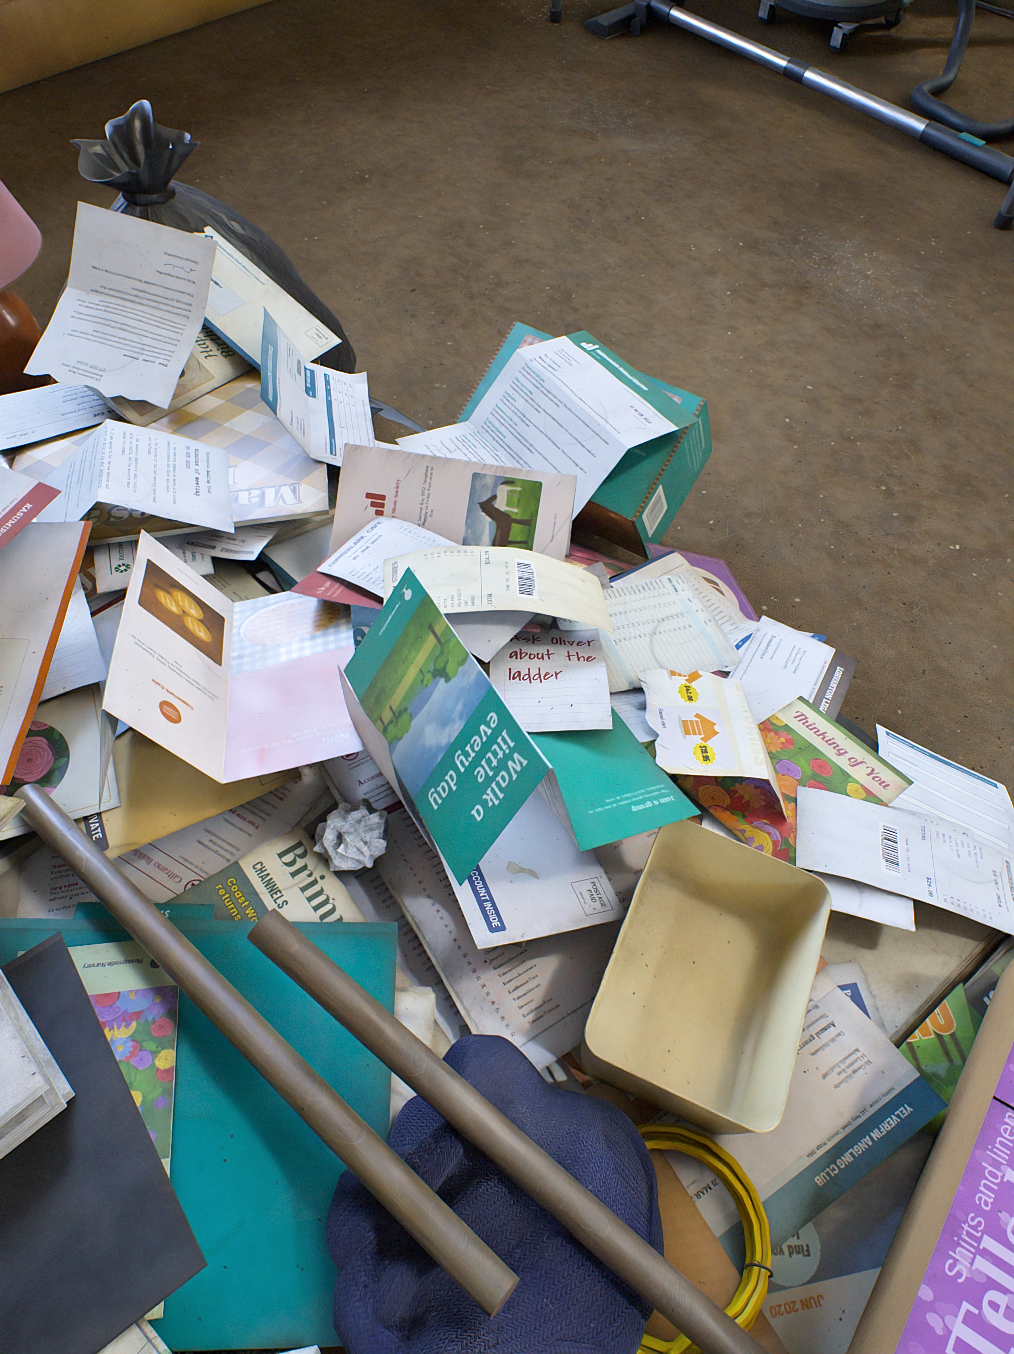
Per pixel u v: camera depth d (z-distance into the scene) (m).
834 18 2.006
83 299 0.979
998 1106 0.486
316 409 0.971
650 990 0.633
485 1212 0.482
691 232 1.653
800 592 1.184
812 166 1.780
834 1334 0.529
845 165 1.782
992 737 1.061
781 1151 0.579
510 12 2.200
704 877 0.669
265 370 0.895
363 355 1.464
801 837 0.704
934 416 1.371
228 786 0.663
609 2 2.227
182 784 0.667
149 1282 0.419
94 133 1.888
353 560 0.774
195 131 1.886
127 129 1.066
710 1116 0.537
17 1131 0.462
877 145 1.825
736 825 0.707
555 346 1.070
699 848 0.649
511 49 2.084
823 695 0.825
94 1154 0.465
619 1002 0.625
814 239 1.637
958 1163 0.491
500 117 1.902
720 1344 0.458
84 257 0.976
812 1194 0.560
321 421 0.954
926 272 1.578
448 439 1.061
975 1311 0.425
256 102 1.954
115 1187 0.452
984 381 1.415
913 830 0.723
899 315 1.510
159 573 0.706
